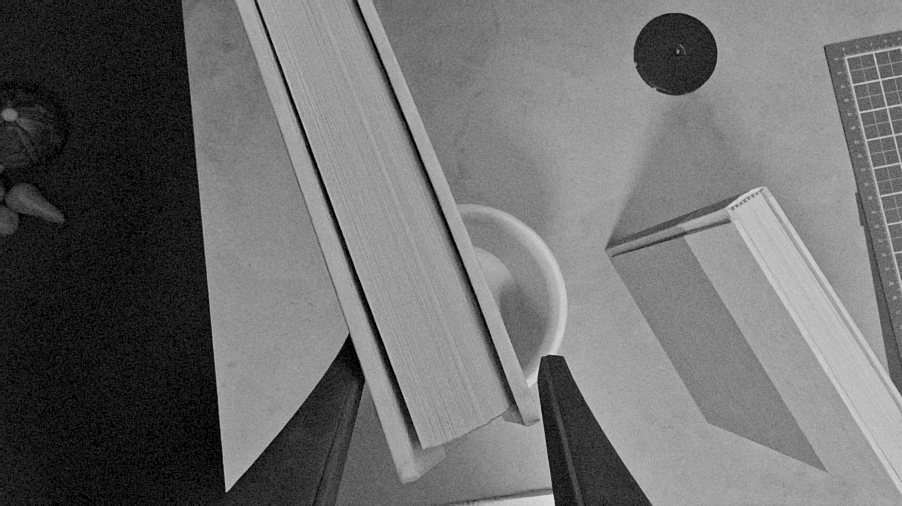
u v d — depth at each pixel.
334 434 0.103
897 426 0.332
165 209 1.503
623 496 0.095
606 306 0.572
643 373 0.568
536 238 0.399
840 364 0.334
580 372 0.568
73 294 1.484
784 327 0.345
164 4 1.540
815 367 0.337
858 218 0.582
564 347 0.569
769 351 0.377
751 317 0.375
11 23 1.530
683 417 0.566
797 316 0.332
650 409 0.566
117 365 1.474
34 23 1.531
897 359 0.573
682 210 0.580
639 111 0.586
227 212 0.573
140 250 1.494
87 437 1.460
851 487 0.564
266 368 0.563
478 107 0.584
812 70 0.592
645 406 0.566
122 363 1.474
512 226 0.402
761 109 0.588
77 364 1.472
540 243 0.399
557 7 0.592
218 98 0.580
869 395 0.333
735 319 0.397
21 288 1.483
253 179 0.575
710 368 0.484
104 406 1.466
